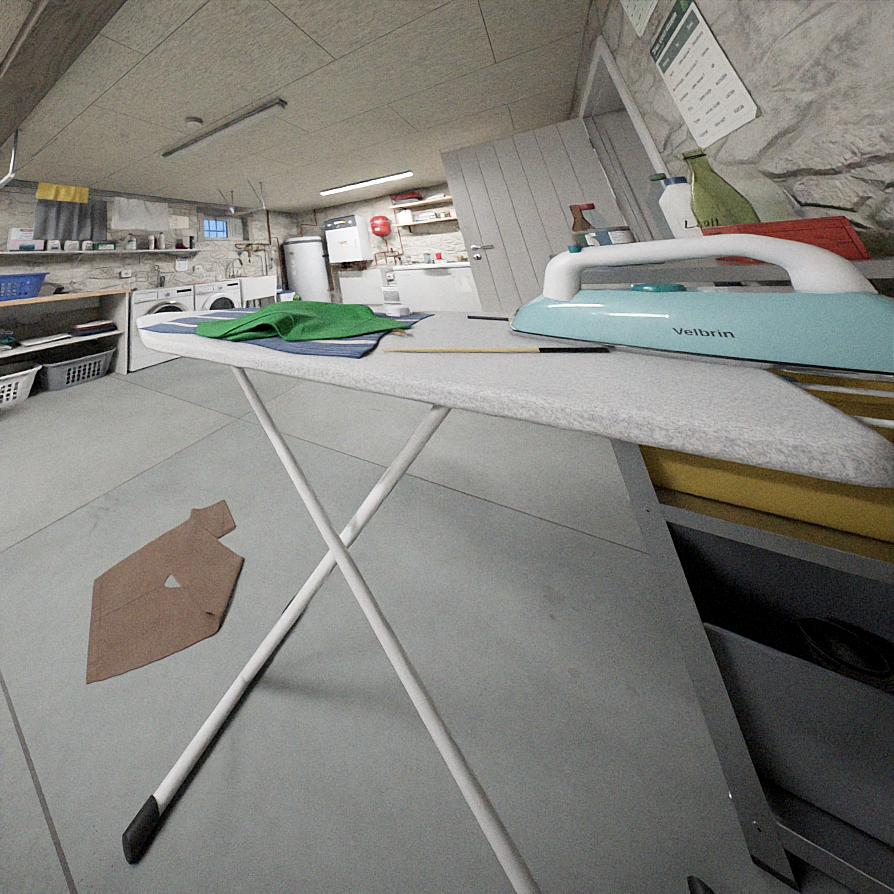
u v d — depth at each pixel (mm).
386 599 737
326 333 495
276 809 464
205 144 2262
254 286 3939
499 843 327
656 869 398
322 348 423
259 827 450
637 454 503
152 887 412
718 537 642
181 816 465
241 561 852
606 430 219
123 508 1093
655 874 395
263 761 510
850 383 564
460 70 1670
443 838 431
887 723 379
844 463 166
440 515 961
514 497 1008
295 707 569
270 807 466
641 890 386
